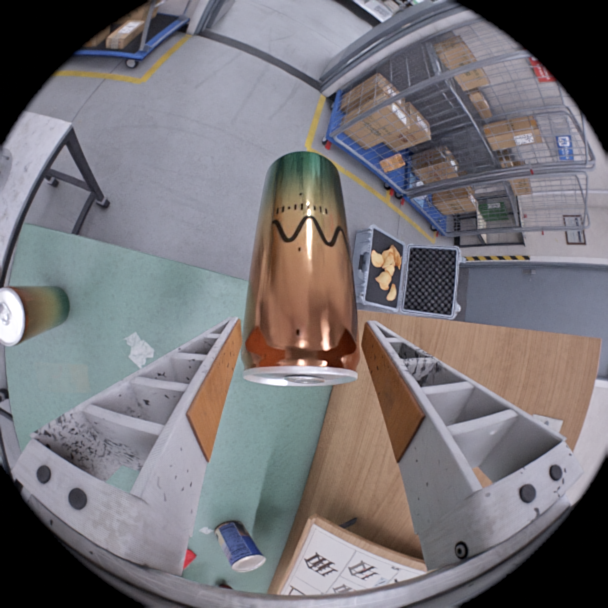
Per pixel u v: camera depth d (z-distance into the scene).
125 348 0.284
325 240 0.111
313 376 0.109
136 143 0.811
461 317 2.449
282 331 0.091
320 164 0.138
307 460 0.482
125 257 0.277
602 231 0.921
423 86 0.668
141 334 0.297
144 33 0.418
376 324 0.096
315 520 0.310
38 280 0.197
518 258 1.848
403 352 0.081
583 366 0.138
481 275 2.307
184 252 1.026
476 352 0.277
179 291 0.326
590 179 0.769
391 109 1.001
